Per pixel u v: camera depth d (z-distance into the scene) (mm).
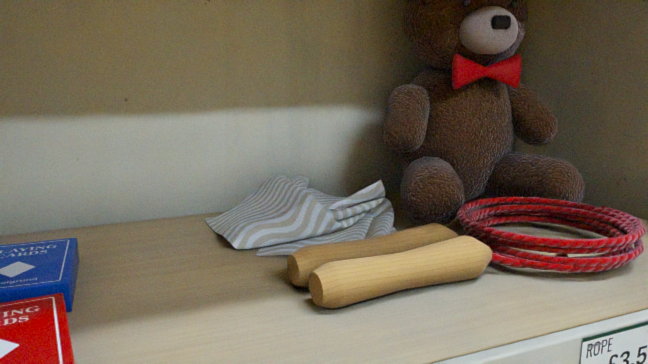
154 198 532
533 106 543
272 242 442
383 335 307
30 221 494
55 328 276
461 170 537
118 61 496
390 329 314
